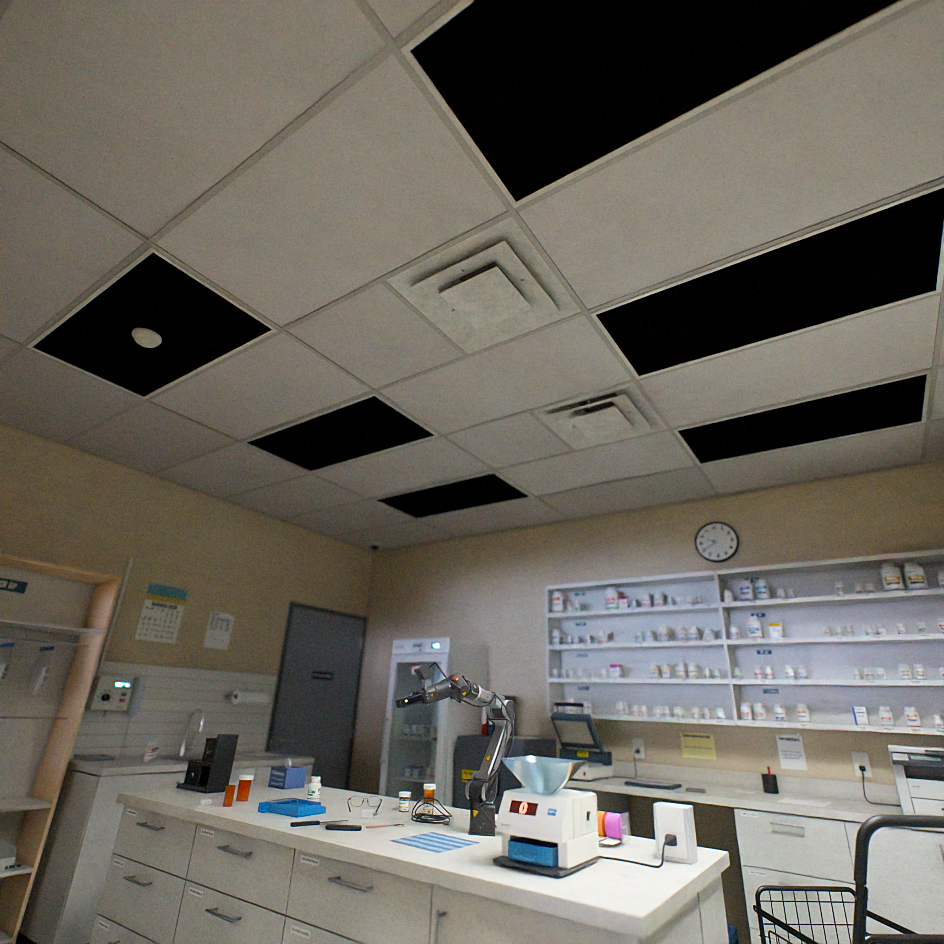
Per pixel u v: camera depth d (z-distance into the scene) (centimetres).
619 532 452.8
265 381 294.6
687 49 140.2
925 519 341.6
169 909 195.8
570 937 122.5
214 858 192.2
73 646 358.6
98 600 365.7
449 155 170.2
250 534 484.0
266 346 265.5
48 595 352.9
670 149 165.5
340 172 177.1
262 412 326.4
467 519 493.7
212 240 205.6
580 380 281.5
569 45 140.4
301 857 171.3
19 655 334.9
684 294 220.9
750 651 369.8
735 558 395.7
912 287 212.4
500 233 199.0
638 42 139.2
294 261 213.7
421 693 185.2
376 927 149.3
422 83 150.2
